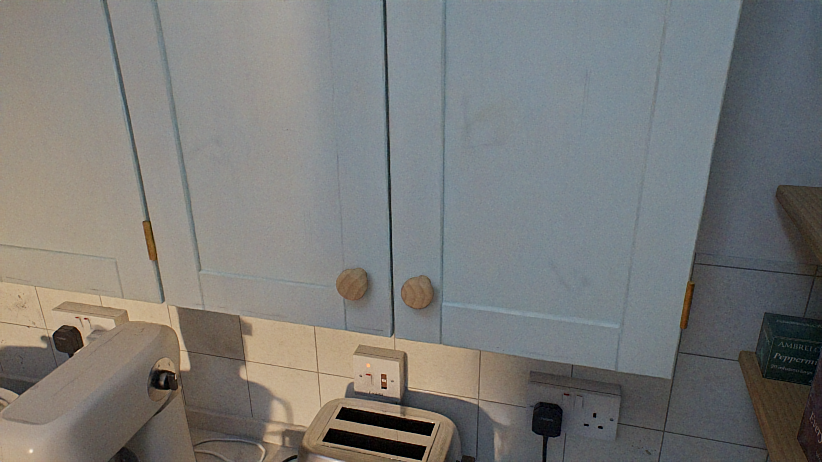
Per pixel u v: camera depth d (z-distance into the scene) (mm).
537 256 649
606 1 542
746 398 1002
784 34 807
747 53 826
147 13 653
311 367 1218
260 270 750
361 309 724
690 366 1007
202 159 712
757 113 850
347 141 648
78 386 925
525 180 621
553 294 660
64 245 817
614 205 607
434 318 703
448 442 1035
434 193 644
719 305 956
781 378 886
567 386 1049
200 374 1304
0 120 766
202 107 686
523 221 638
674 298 620
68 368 965
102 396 917
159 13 657
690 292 607
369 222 678
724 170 888
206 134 698
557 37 563
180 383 1329
